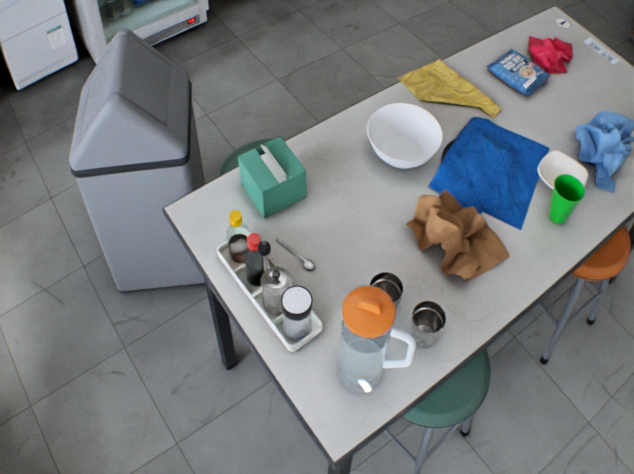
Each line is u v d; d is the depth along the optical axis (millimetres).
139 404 2049
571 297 1935
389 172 1623
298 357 1323
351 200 1568
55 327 2202
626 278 2377
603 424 2028
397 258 1472
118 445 1964
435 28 3263
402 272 1450
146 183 1879
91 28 2750
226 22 3252
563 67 1896
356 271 1449
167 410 2042
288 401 1271
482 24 3307
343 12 3320
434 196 1488
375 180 1607
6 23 2622
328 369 1309
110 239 2050
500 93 1818
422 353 1334
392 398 1274
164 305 2271
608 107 1809
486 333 1363
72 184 2593
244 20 3263
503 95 1813
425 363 1320
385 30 3235
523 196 1588
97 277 2331
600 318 2271
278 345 1338
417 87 1816
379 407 1263
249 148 2061
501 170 1609
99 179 1835
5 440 1944
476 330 1367
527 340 2217
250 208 1547
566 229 1533
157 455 1952
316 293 1414
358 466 1953
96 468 1914
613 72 1912
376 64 3068
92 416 2016
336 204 1559
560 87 1849
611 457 1959
